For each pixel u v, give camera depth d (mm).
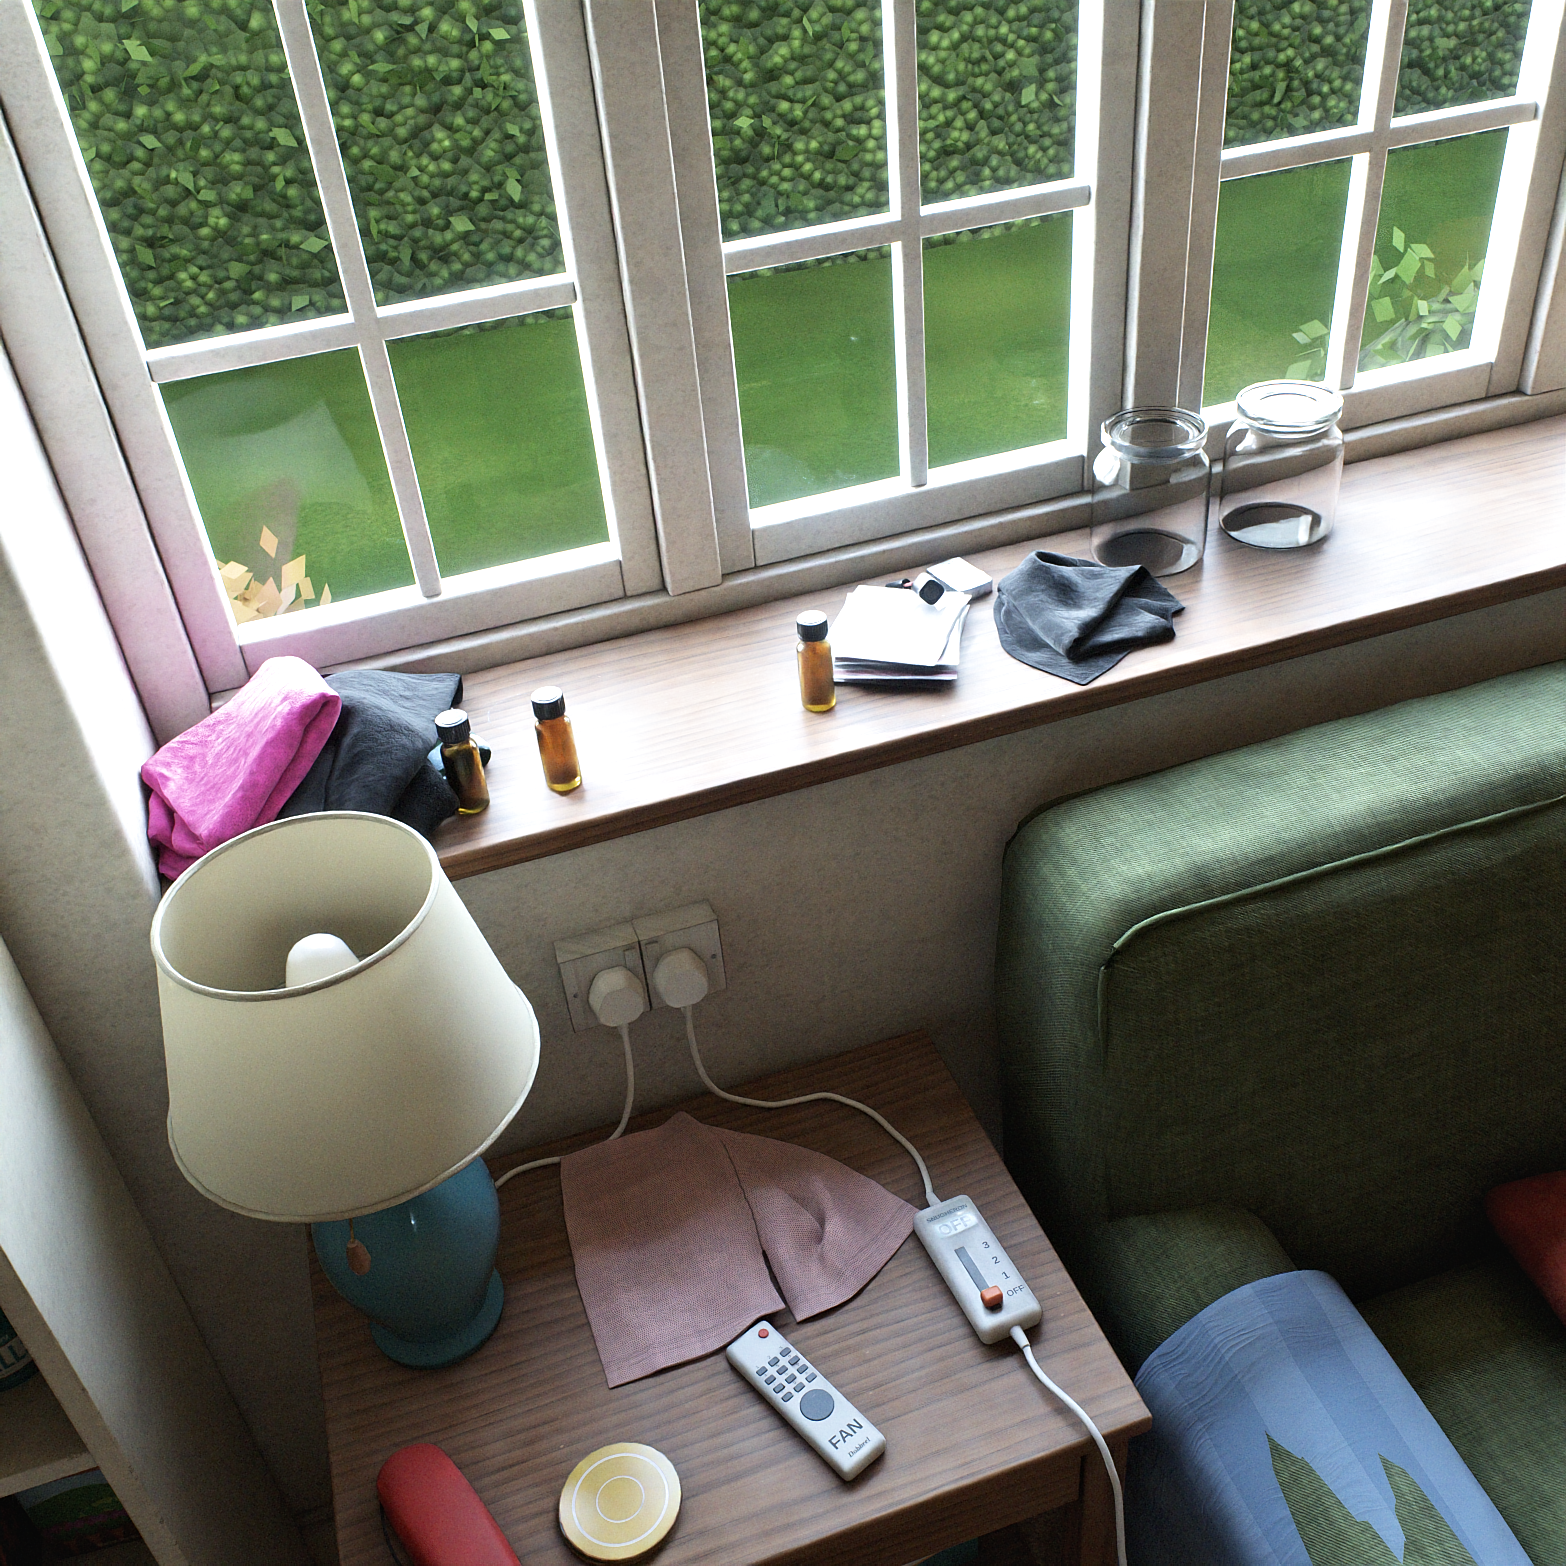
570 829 1298
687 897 1410
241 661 1451
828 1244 1347
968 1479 1185
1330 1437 1236
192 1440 1351
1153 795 1400
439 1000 1058
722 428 1476
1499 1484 1306
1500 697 1470
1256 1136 1386
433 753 1337
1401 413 1725
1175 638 1451
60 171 1189
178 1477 1278
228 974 1200
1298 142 1521
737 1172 1414
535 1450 1234
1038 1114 1492
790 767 1338
